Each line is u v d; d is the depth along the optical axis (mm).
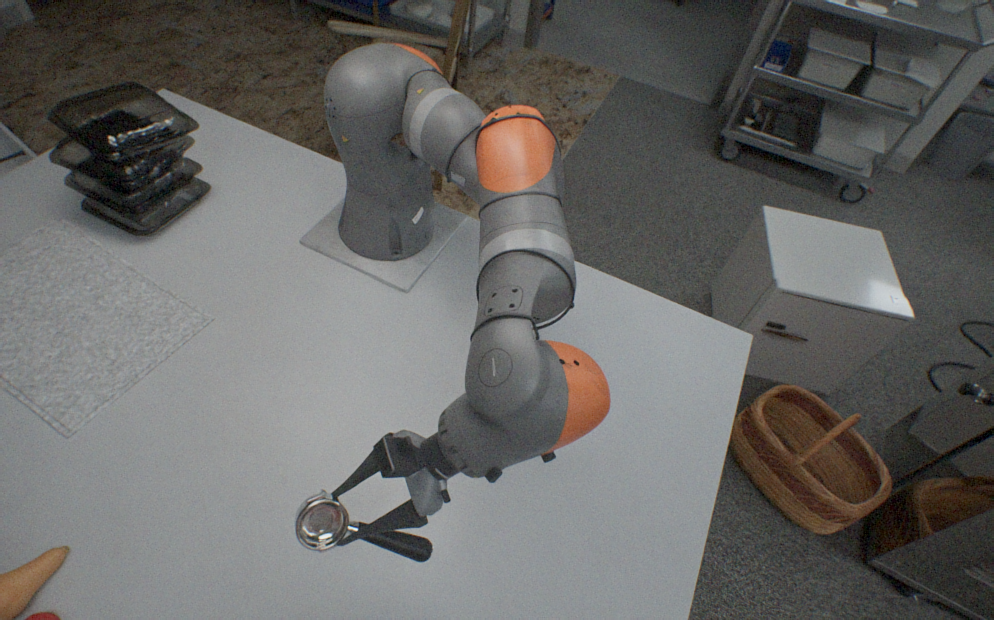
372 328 1202
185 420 1030
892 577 1786
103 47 3310
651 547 965
